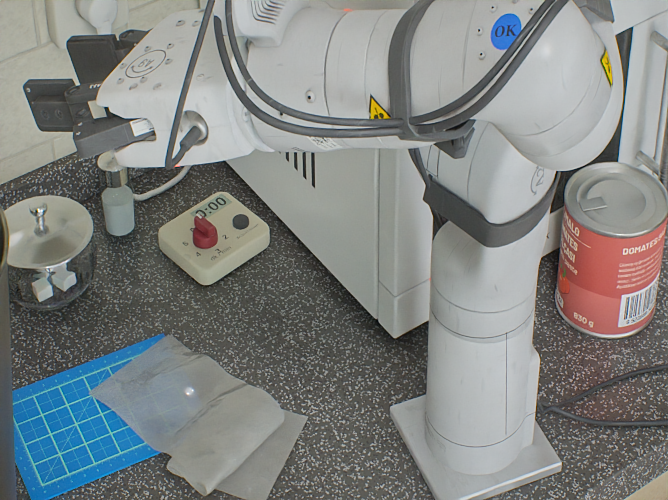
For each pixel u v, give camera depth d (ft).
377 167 4.711
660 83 5.196
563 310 5.102
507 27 2.605
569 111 2.641
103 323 5.122
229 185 5.631
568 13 2.603
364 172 4.781
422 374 4.940
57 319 5.137
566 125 2.666
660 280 5.244
